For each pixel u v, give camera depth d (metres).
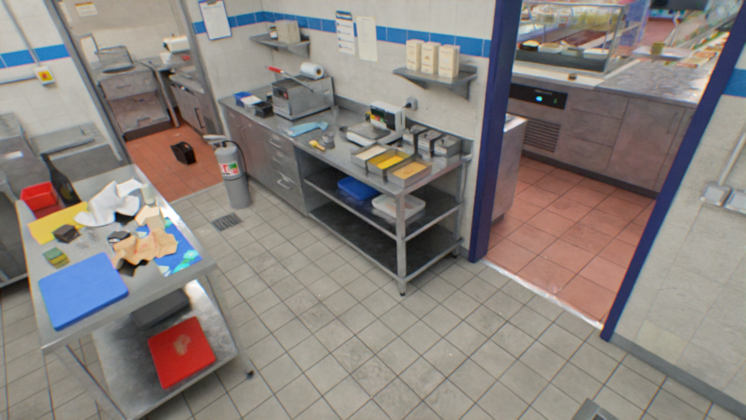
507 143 2.921
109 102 5.218
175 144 5.387
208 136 3.543
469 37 2.239
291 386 2.285
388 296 2.806
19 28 2.830
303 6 3.332
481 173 2.574
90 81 3.323
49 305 1.677
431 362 2.347
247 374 2.367
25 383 2.442
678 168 1.715
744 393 1.915
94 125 3.252
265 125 3.263
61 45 3.022
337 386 2.264
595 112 3.554
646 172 3.441
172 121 6.154
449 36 2.339
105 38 5.512
